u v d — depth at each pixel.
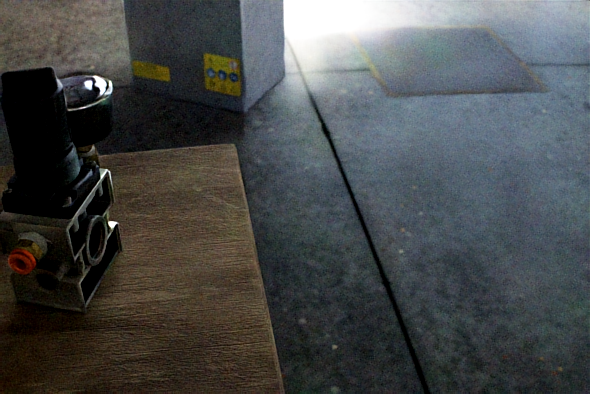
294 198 2.027
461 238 1.866
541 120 2.331
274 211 1.985
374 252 1.836
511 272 1.757
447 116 2.357
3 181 0.495
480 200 1.990
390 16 3.051
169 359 0.364
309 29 2.951
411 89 2.506
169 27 2.336
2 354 0.371
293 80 2.587
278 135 2.292
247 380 0.351
